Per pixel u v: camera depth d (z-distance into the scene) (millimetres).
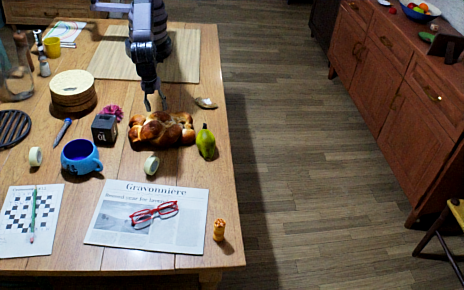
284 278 1469
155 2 1361
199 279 882
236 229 864
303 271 1510
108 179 919
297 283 1456
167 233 815
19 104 1105
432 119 1563
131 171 965
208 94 1334
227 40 3296
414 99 1711
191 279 1402
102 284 1310
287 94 2705
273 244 1613
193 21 3533
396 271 1555
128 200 875
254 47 3259
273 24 3751
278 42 3415
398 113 1856
